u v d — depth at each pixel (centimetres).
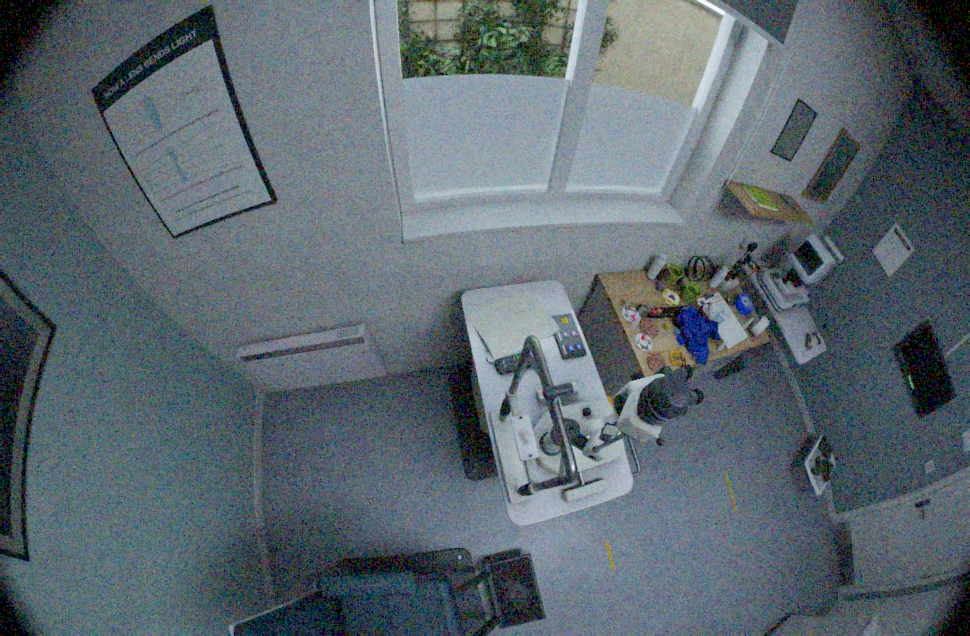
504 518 150.8
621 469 89.6
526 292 123.1
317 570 126.6
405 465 162.9
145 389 76.4
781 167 91.3
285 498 145.4
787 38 37.6
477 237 110.3
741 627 100.0
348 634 74.8
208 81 37.9
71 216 35.3
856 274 118.3
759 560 125.1
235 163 59.7
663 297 136.3
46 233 24.9
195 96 39.1
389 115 75.4
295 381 156.7
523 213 110.1
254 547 118.0
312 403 176.8
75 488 29.2
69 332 39.2
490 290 122.8
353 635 74.7
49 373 28.8
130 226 56.9
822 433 156.3
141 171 45.2
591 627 116.9
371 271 113.0
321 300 119.5
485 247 115.5
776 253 157.3
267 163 65.2
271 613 49.1
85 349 46.5
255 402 165.1
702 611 113.5
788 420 178.7
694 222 121.1
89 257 47.6
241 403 149.2
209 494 100.1
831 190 100.9
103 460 45.9
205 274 88.1
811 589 99.1
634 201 121.0
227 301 103.3
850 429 127.0
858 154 73.7
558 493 85.9
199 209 65.5
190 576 65.1
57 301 33.5
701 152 95.7
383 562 132.0
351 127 65.2
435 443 170.5
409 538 142.4
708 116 84.5
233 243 82.5
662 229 122.8
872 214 91.5
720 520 144.7
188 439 97.2
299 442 163.6
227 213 71.2
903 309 78.4
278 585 117.1
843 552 100.7
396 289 125.1
